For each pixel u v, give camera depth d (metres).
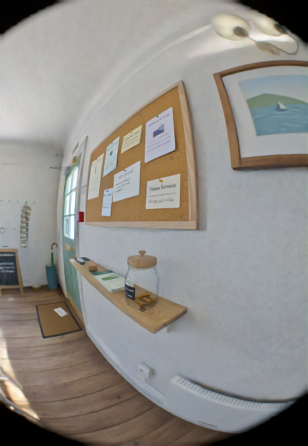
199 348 0.334
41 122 1.512
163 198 0.469
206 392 0.212
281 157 0.199
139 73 0.658
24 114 1.200
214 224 0.354
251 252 0.278
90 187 0.980
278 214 0.234
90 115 1.346
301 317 0.146
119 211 0.673
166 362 0.423
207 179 0.370
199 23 0.238
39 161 2.212
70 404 0.249
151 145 0.517
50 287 2.108
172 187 0.444
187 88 0.401
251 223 0.282
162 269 0.480
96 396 0.409
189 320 0.381
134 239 0.601
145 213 0.537
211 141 0.355
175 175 0.437
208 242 0.364
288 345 0.139
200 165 0.386
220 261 0.335
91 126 1.222
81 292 1.180
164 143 0.466
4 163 1.698
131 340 0.610
